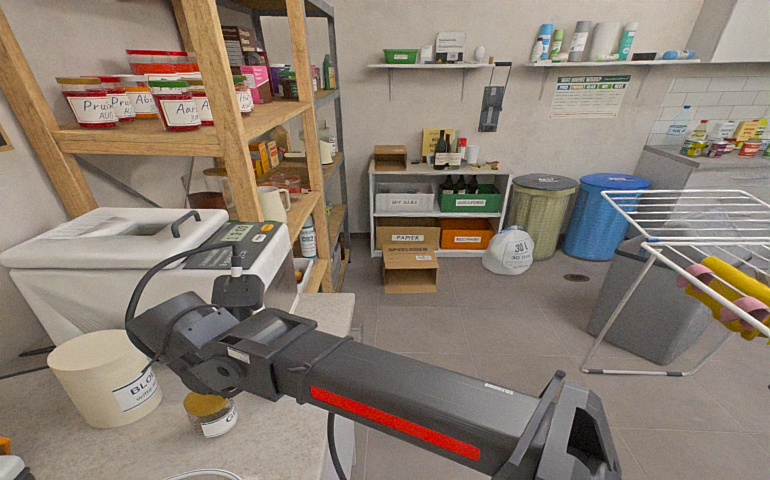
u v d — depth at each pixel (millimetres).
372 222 2973
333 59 2309
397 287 2717
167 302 381
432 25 2611
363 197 3276
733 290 1215
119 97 959
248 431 692
